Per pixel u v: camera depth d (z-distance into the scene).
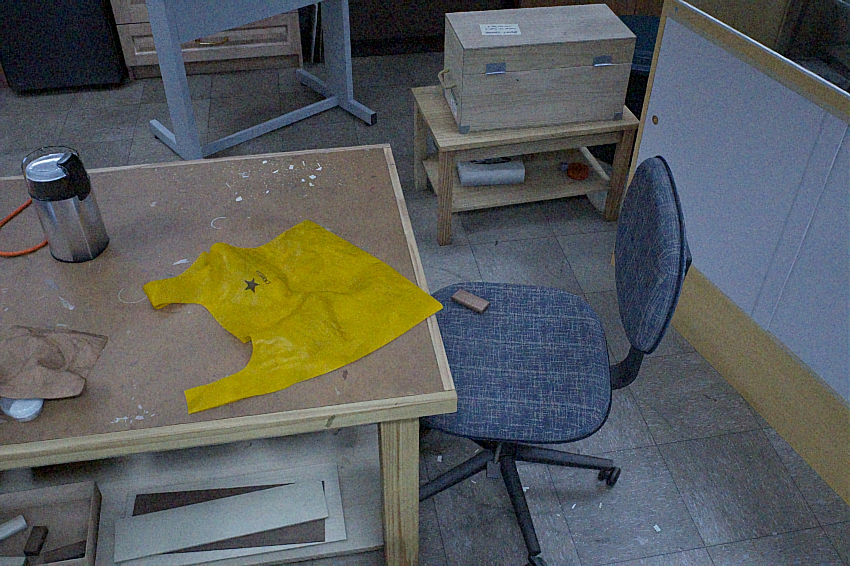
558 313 1.754
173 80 2.801
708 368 2.275
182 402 1.171
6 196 1.574
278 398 1.180
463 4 3.681
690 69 2.036
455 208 2.632
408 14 3.666
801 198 1.812
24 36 3.295
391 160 1.688
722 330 2.198
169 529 1.630
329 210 1.547
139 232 1.487
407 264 1.423
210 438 1.147
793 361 1.974
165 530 1.628
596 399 1.569
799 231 1.845
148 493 1.709
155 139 3.213
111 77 3.482
